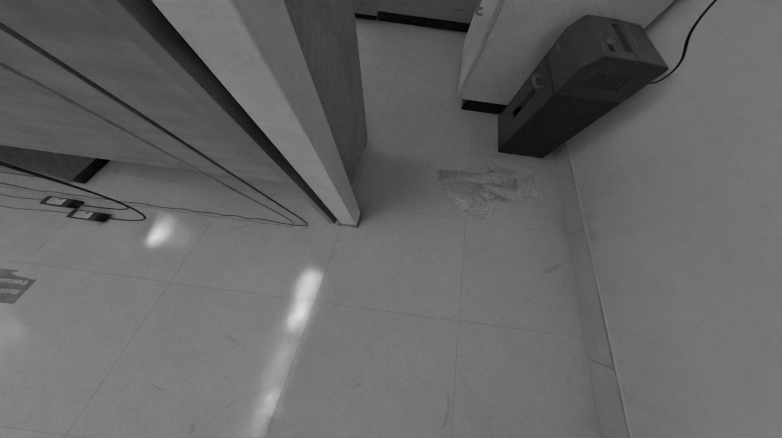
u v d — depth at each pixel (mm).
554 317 672
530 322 661
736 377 377
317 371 572
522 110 820
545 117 735
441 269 717
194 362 564
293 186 425
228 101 224
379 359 593
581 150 840
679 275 480
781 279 357
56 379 532
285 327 613
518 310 674
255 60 163
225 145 350
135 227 716
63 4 163
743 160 428
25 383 525
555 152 976
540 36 734
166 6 134
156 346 575
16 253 656
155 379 544
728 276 412
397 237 759
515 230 802
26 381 527
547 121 751
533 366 609
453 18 1366
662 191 548
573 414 565
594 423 560
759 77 434
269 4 154
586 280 684
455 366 597
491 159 950
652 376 484
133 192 773
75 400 517
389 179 870
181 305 622
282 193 810
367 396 555
